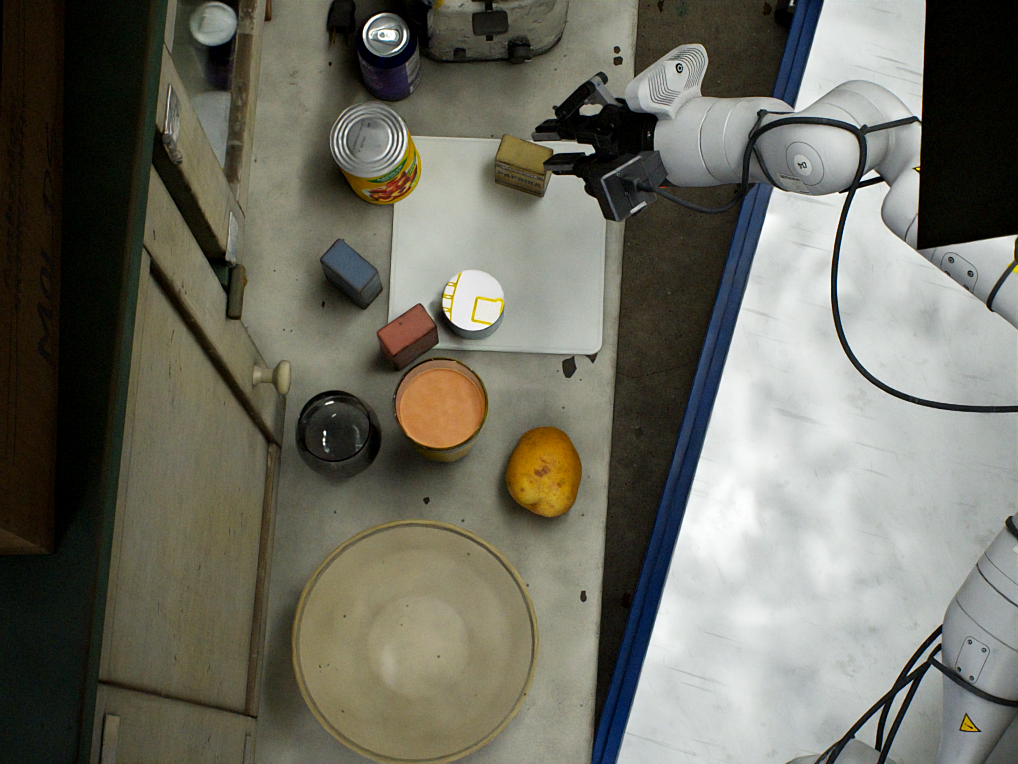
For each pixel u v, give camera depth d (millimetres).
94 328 1210
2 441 1067
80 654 1177
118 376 1208
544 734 2072
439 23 2078
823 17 2159
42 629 1179
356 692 2054
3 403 1069
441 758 1994
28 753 1168
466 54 2159
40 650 1177
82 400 1202
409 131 2180
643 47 3079
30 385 1130
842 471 2077
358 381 2134
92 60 1238
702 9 3089
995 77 858
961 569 2060
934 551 2063
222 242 1613
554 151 2171
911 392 2091
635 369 2995
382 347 2092
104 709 1267
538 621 2091
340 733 1998
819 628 2050
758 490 2074
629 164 1765
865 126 1645
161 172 1415
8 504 1078
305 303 2148
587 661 2084
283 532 2107
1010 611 1631
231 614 1868
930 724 2034
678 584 2058
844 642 2048
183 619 1596
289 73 2191
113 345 1208
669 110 1779
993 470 2077
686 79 1790
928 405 1696
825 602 2055
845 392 2091
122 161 1227
